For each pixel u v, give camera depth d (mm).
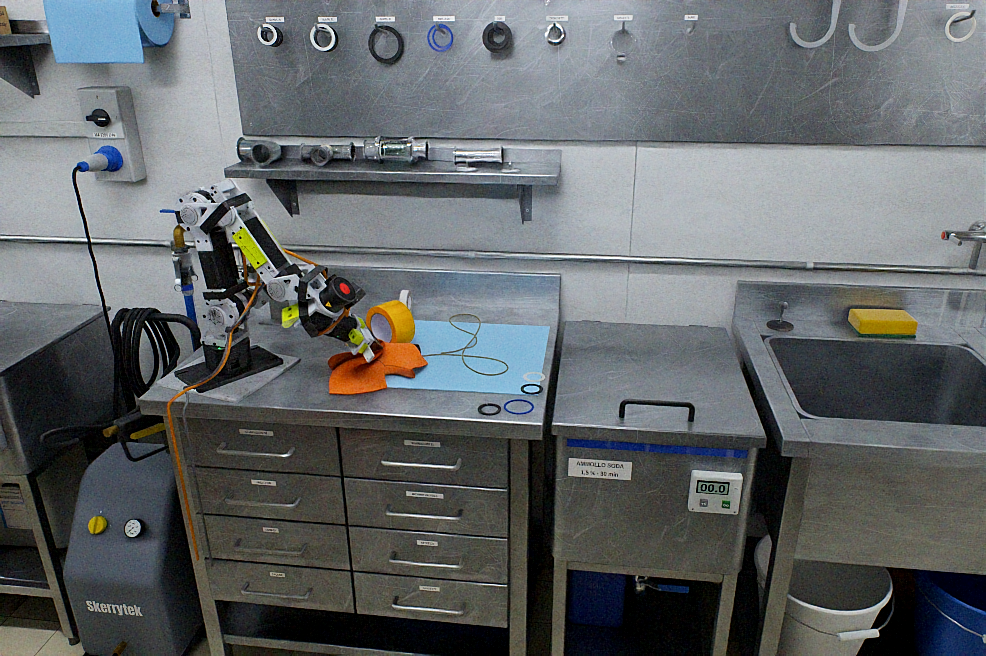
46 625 2246
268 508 1732
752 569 2158
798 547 1672
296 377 1734
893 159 1885
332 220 2147
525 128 1961
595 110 1920
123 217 2232
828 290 1994
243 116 2049
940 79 1788
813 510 1630
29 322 2123
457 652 1886
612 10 1825
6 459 1919
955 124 1821
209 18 1976
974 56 1760
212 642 1947
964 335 1932
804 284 1998
